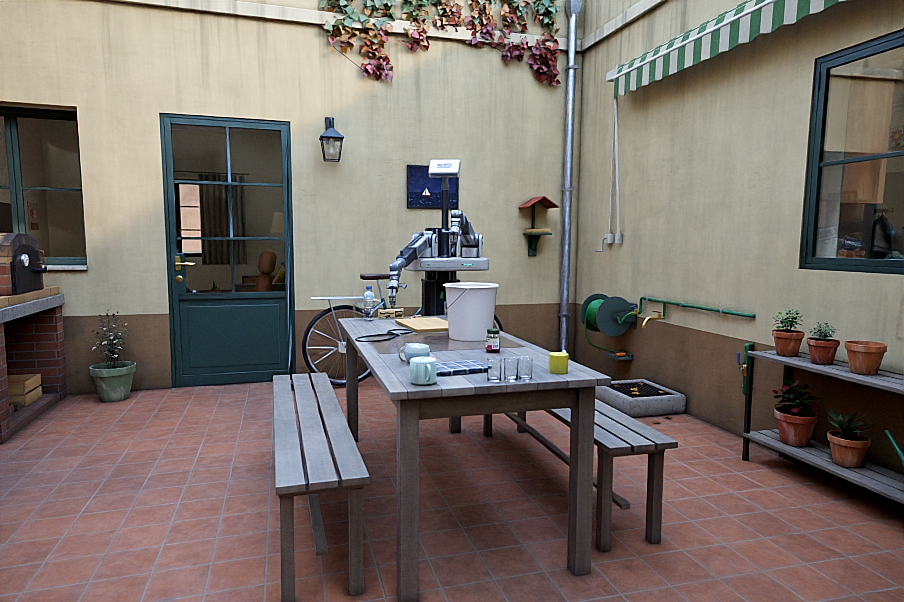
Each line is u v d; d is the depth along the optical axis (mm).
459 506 2754
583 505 2176
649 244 4635
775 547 2428
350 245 5163
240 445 3550
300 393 3012
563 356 2142
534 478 3080
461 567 2248
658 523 2430
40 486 2983
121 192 4636
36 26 4385
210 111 4751
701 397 4104
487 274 5543
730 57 3786
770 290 3512
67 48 4449
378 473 3133
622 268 5006
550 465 3258
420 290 5379
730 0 3782
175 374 4888
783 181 3409
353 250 5174
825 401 3183
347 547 2389
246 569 2234
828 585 2173
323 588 2113
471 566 2255
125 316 4731
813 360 3013
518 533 2508
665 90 4412
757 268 3602
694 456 3419
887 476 2776
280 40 4842
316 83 4951
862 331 2976
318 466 2053
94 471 3166
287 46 4861
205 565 2263
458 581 2158
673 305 4370
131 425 3928
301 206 5016
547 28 5462
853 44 3000
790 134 3359
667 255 4424
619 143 5012
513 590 2106
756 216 3602
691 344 4189
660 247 4502
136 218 4683
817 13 3191
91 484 3002
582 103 5604
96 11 4476
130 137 4616
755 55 3593
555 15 5434
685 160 4210
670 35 4349
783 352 3188
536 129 5532
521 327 5694
